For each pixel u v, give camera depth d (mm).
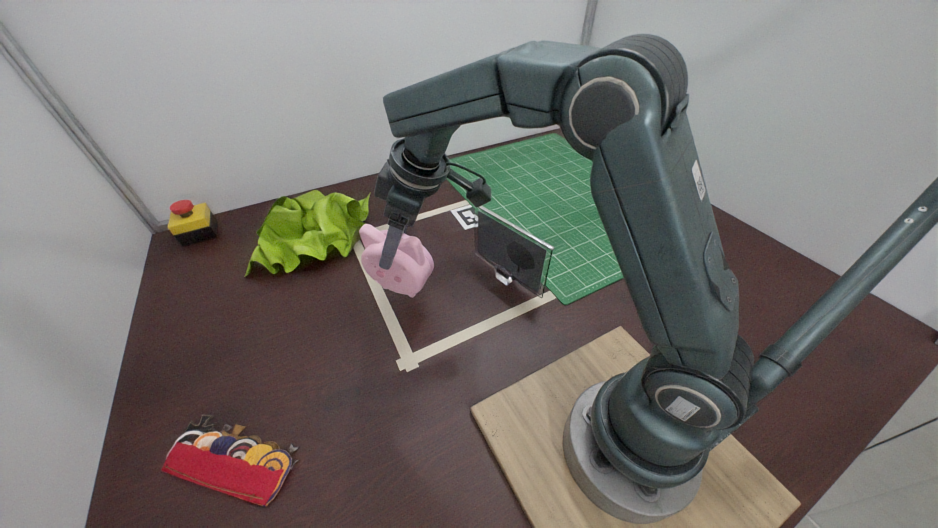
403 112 279
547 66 187
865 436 447
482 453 436
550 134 1132
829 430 453
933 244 541
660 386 267
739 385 242
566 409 462
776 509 378
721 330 215
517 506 395
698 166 217
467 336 564
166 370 520
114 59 582
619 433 334
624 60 166
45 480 355
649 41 179
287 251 684
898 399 483
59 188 530
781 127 668
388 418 468
